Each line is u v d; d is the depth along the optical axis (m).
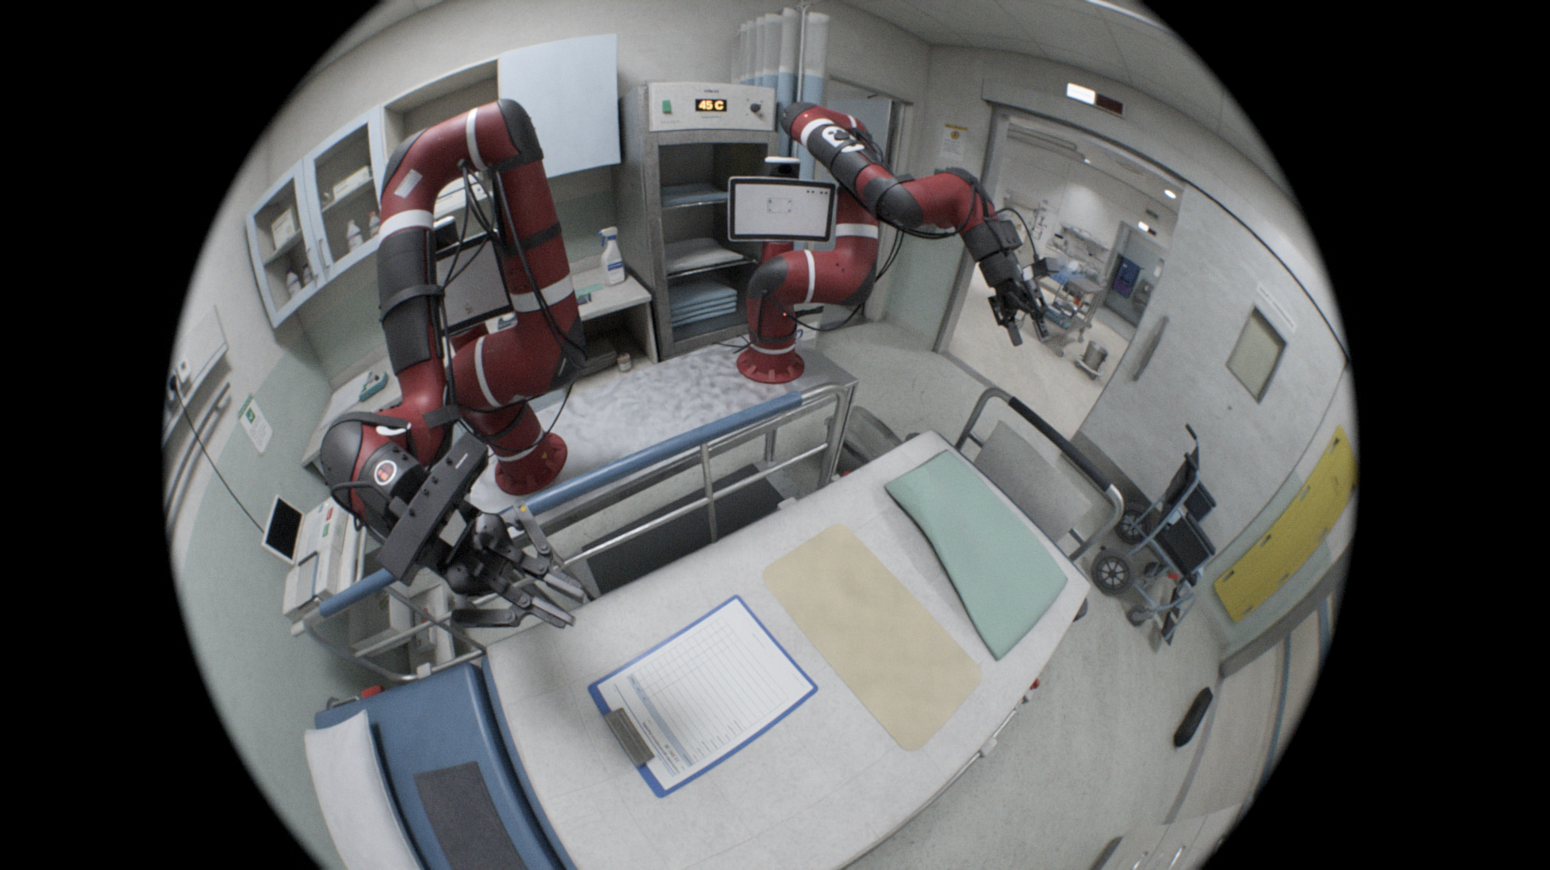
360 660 0.375
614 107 0.899
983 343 3.171
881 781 0.419
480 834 0.261
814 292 0.802
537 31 0.554
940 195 0.443
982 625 0.583
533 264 0.411
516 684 0.486
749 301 0.891
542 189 0.354
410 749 0.326
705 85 0.830
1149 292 4.731
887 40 1.204
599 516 1.700
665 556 1.312
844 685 0.538
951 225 0.509
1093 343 2.987
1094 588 1.427
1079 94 0.745
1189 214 0.615
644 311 1.473
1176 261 0.858
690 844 0.343
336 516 0.569
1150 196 2.547
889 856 0.731
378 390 0.949
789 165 0.701
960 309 2.643
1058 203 4.432
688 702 0.508
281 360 0.538
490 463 0.806
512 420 0.661
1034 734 0.984
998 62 1.019
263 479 0.413
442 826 0.237
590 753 0.430
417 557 0.170
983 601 0.611
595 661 0.541
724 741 0.467
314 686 0.370
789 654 0.575
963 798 0.857
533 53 0.537
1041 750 0.924
